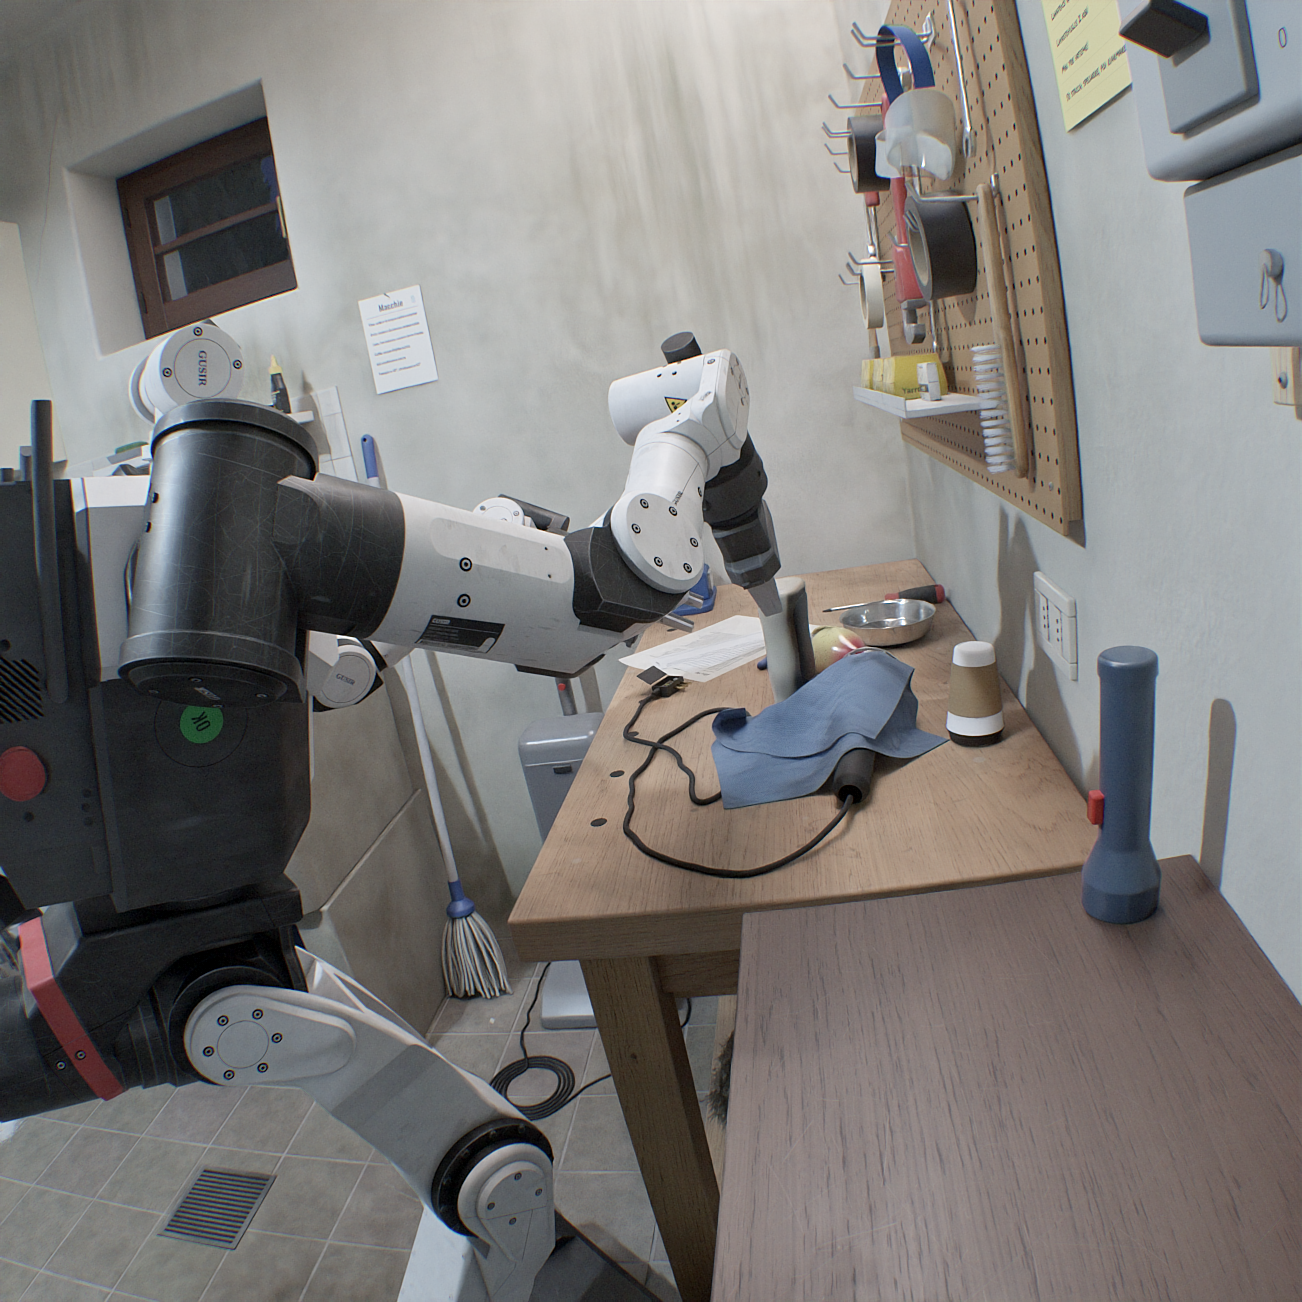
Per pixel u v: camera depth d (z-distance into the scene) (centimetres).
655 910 76.7
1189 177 29.4
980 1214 33.6
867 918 56.9
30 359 186.4
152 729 52.5
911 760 95.2
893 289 142.7
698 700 125.0
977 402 87.5
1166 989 43.8
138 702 51.4
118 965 56.5
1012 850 74.6
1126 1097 37.6
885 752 92.8
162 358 55.0
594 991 84.6
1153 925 49.3
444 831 202.0
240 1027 61.2
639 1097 88.9
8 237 177.1
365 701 193.6
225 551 41.0
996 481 93.5
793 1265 33.2
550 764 186.5
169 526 40.7
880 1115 40.6
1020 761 89.9
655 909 76.8
